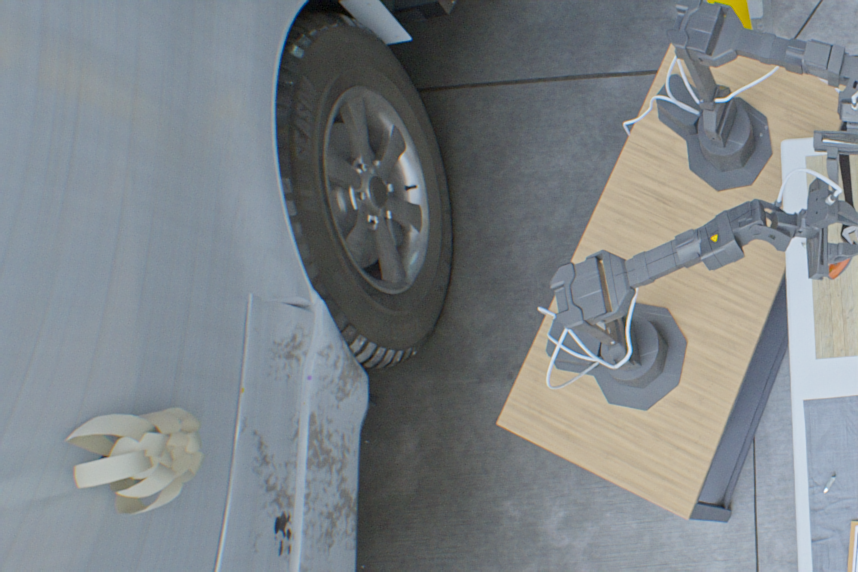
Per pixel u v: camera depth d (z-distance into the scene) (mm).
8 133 1162
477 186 2406
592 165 2422
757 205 1217
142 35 1313
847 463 1455
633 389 1649
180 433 1191
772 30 2528
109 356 1184
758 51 1360
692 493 1602
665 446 1627
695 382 1662
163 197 1283
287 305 1496
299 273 1539
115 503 1167
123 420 1143
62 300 1157
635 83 2496
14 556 1100
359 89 1906
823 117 1825
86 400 1158
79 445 1138
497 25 2555
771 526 2138
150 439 1155
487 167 2422
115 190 1229
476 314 2299
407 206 2106
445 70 2513
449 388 2242
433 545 2128
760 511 2148
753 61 1864
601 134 2450
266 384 1431
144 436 1154
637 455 1622
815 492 1441
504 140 2446
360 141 1916
